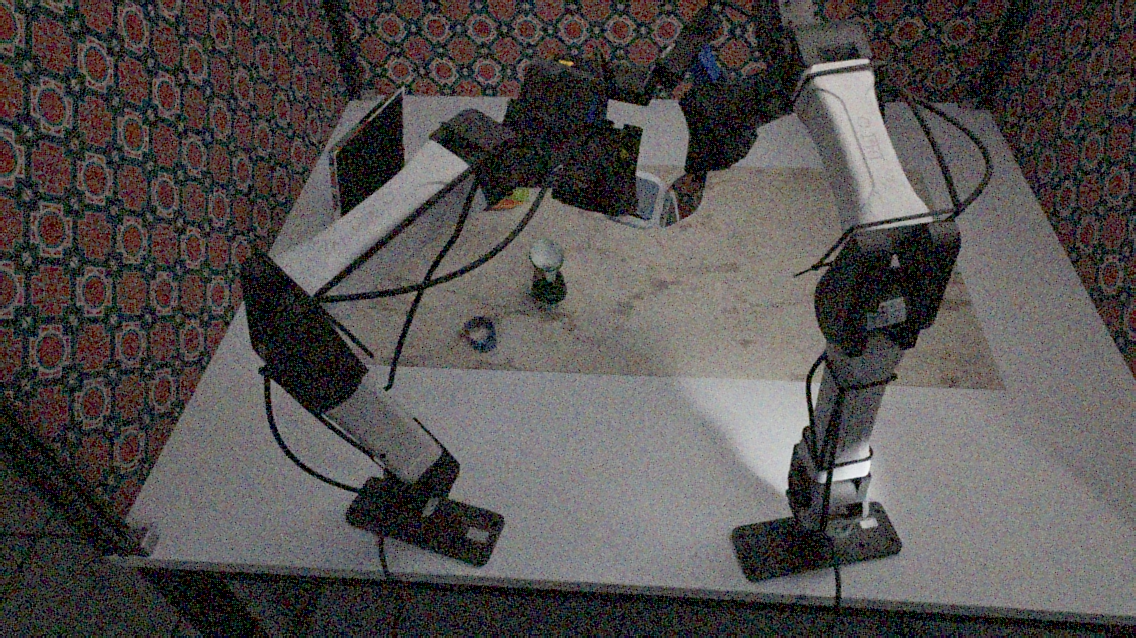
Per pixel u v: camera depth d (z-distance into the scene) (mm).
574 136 802
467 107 1686
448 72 1679
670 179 1483
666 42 1594
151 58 1028
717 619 1567
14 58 808
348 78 1677
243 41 1259
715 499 1004
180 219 1102
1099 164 1229
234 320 1251
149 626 1830
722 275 1294
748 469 1034
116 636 1815
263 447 1078
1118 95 1188
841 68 708
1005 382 1125
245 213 1282
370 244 651
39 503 2069
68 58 882
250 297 657
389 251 670
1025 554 942
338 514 1002
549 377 1152
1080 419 1078
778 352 1173
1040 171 1408
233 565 965
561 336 1206
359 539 977
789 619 1564
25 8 820
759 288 1270
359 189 1260
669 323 1220
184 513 1009
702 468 1037
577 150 786
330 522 994
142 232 1020
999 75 1566
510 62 1651
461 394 1134
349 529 987
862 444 813
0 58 791
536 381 1148
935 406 1099
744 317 1225
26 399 838
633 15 1557
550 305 1230
